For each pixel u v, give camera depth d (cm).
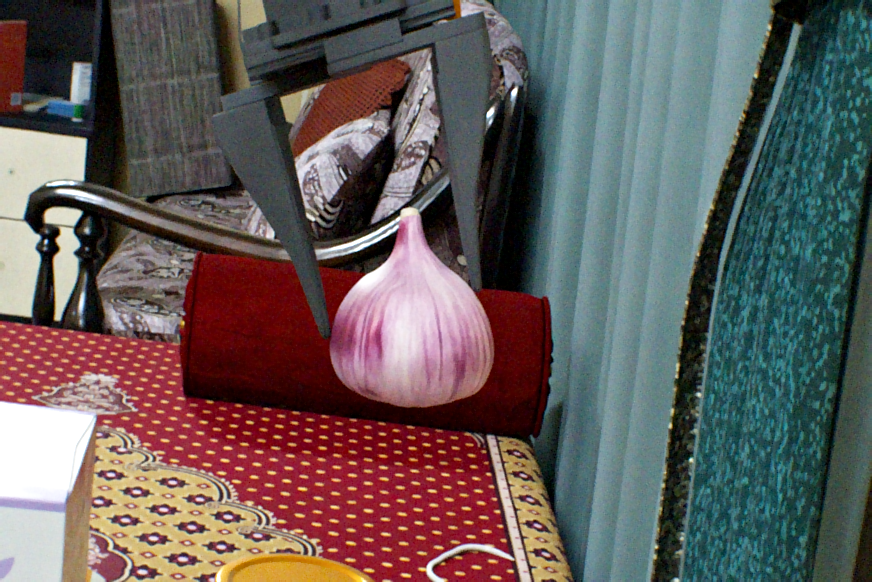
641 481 196.8
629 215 207.3
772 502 127.2
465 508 212.3
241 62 469.1
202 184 433.9
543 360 239.5
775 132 134.5
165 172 432.9
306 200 303.5
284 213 63.2
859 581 144.4
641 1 224.6
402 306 61.8
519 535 205.4
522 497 219.6
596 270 240.7
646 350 196.2
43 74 465.2
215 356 236.9
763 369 132.5
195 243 296.7
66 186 294.7
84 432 70.8
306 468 218.9
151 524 192.4
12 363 246.8
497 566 194.2
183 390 241.0
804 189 123.8
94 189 295.2
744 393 138.7
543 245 305.1
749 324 137.5
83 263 297.8
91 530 188.1
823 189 119.5
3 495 62.3
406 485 217.6
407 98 341.0
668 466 153.2
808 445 122.5
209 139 432.1
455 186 63.4
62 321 298.2
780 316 126.7
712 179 165.0
